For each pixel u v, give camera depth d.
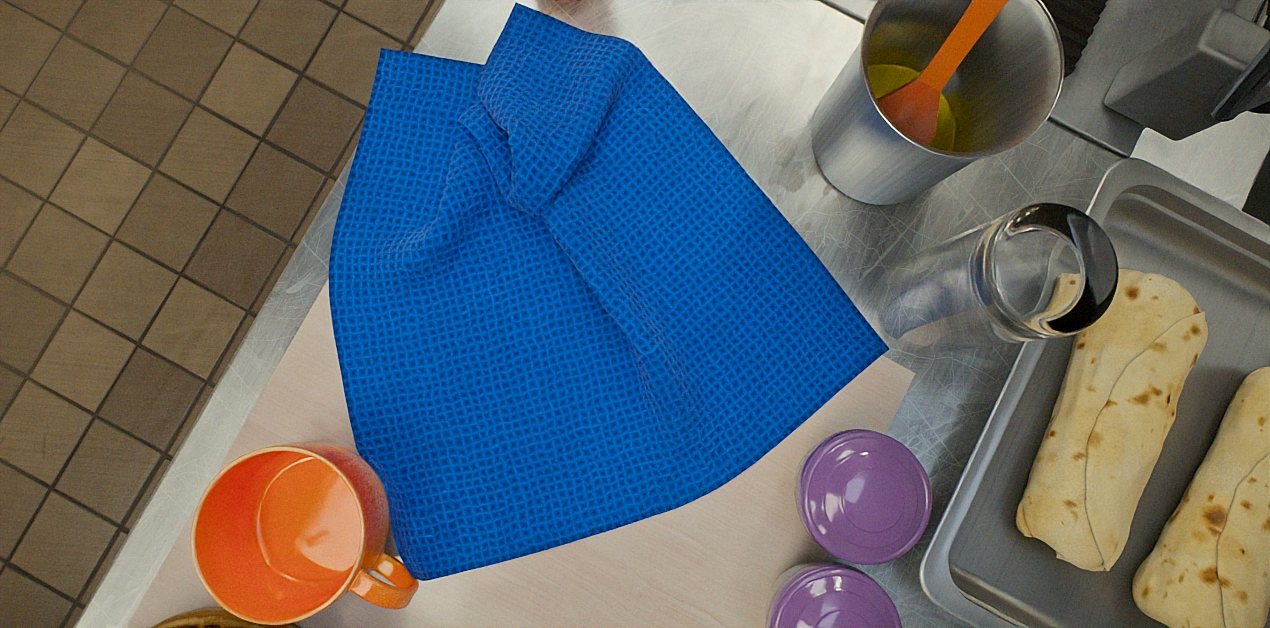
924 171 0.415
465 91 0.496
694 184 0.492
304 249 0.486
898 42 0.462
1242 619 0.421
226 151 1.409
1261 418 0.447
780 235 0.490
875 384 0.482
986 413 0.484
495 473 0.470
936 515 0.477
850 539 0.404
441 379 0.475
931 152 0.375
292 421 0.473
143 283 1.382
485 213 0.482
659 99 0.497
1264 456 0.438
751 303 0.483
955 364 0.487
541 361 0.477
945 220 0.496
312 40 1.433
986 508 0.477
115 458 1.350
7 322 1.370
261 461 0.433
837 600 0.400
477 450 0.471
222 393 0.476
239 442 0.471
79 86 1.416
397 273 0.473
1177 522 0.454
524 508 0.468
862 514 0.401
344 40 1.434
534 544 0.466
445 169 0.488
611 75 0.480
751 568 0.469
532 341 0.478
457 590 0.465
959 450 0.481
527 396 0.475
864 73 0.382
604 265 0.467
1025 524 0.452
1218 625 0.423
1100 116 0.605
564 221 0.468
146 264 1.385
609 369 0.477
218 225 1.395
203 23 1.433
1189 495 0.459
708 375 0.478
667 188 0.491
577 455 0.472
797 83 0.504
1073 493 0.432
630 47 0.491
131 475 1.347
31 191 1.396
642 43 0.504
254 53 1.428
